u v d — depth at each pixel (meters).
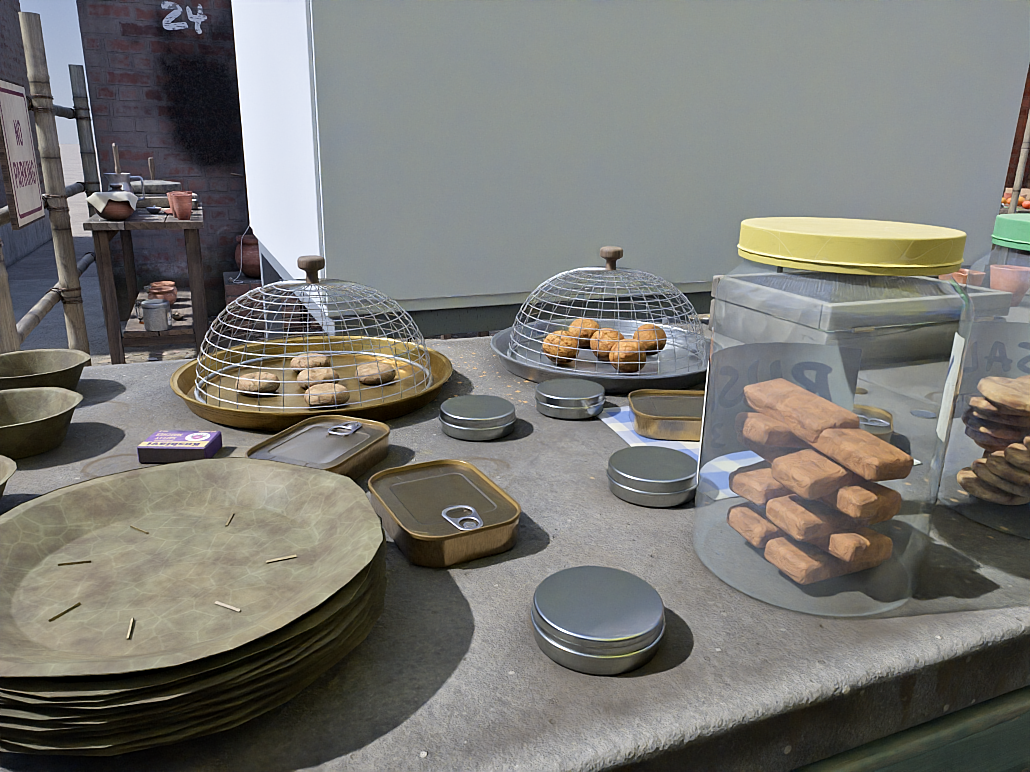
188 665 0.287
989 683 0.400
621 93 1.088
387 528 0.476
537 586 0.426
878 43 1.252
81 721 0.273
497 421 0.633
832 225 0.406
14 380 0.673
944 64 1.324
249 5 1.427
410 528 0.447
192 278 3.235
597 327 0.924
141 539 0.393
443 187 1.020
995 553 0.473
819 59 1.213
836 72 1.234
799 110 1.225
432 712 0.329
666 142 1.141
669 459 0.550
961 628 0.397
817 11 1.186
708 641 0.381
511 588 0.424
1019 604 0.419
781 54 1.181
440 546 0.435
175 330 3.269
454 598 0.413
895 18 1.252
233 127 4.683
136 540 0.391
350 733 0.316
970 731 0.401
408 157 0.990
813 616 0.404
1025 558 0.468
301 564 0.373
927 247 0.355
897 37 1.265
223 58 4.558
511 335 0.870
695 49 1.117
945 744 0.395
